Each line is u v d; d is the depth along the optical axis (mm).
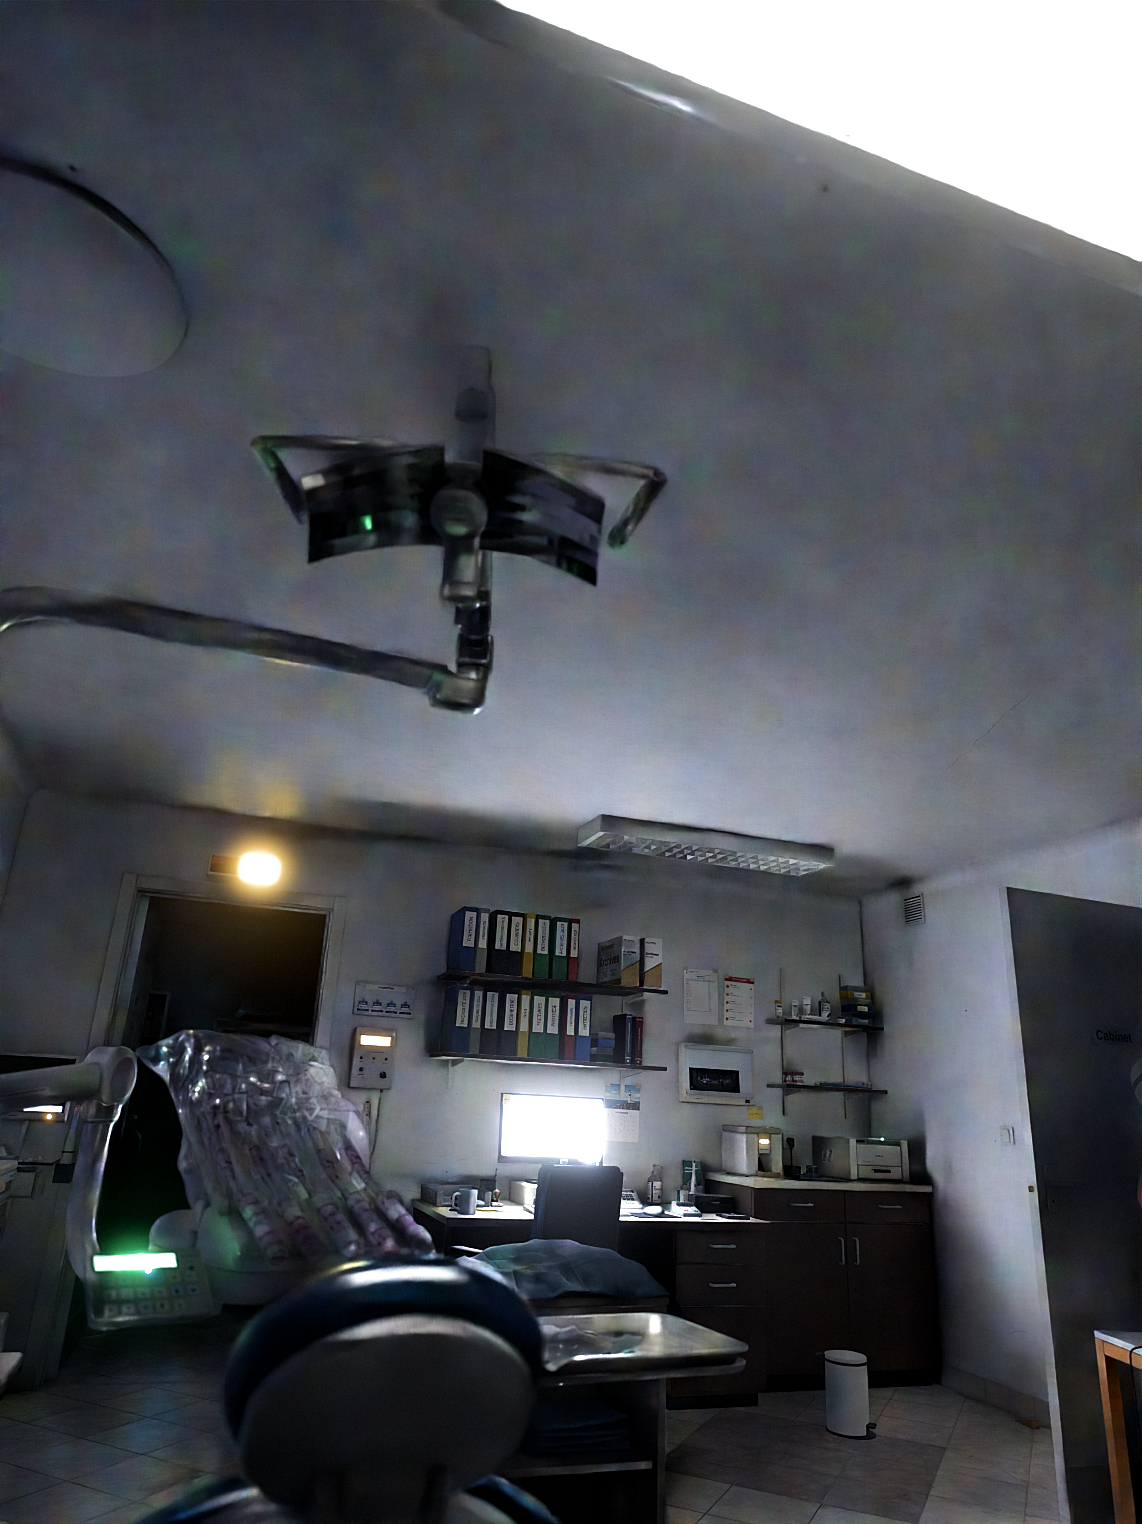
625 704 3314
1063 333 1680
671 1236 4354
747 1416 4130
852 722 3364
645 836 4602
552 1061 4787
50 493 2292
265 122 1387
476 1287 701
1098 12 991
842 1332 4645
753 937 5707
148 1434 3544
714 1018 5468
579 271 1607
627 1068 4904
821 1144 5306
